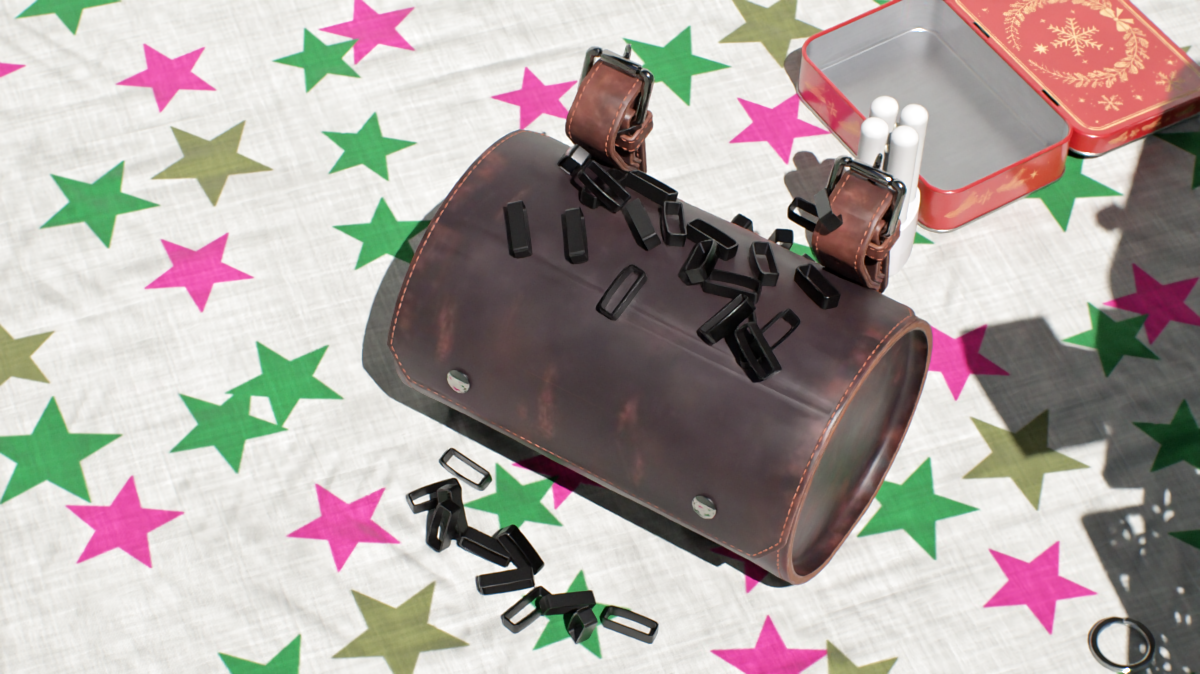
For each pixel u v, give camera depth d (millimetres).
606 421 1338
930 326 1373
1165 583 1403
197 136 1568
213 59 1605
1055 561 1409
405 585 1389
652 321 1330
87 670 1354
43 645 1362
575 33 1626
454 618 1378
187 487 1422
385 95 1592
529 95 1595
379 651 1366
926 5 1620
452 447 1442
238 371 1468
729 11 1641
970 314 1506
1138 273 1527
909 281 1519
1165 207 1557
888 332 1323
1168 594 1399
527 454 1441
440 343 1368
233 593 1384
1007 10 1619
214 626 1372
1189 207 1557
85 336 1479
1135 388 1478
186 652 1362
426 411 1456
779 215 1545
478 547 1400
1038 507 1429
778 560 1337
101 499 1416
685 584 1395
